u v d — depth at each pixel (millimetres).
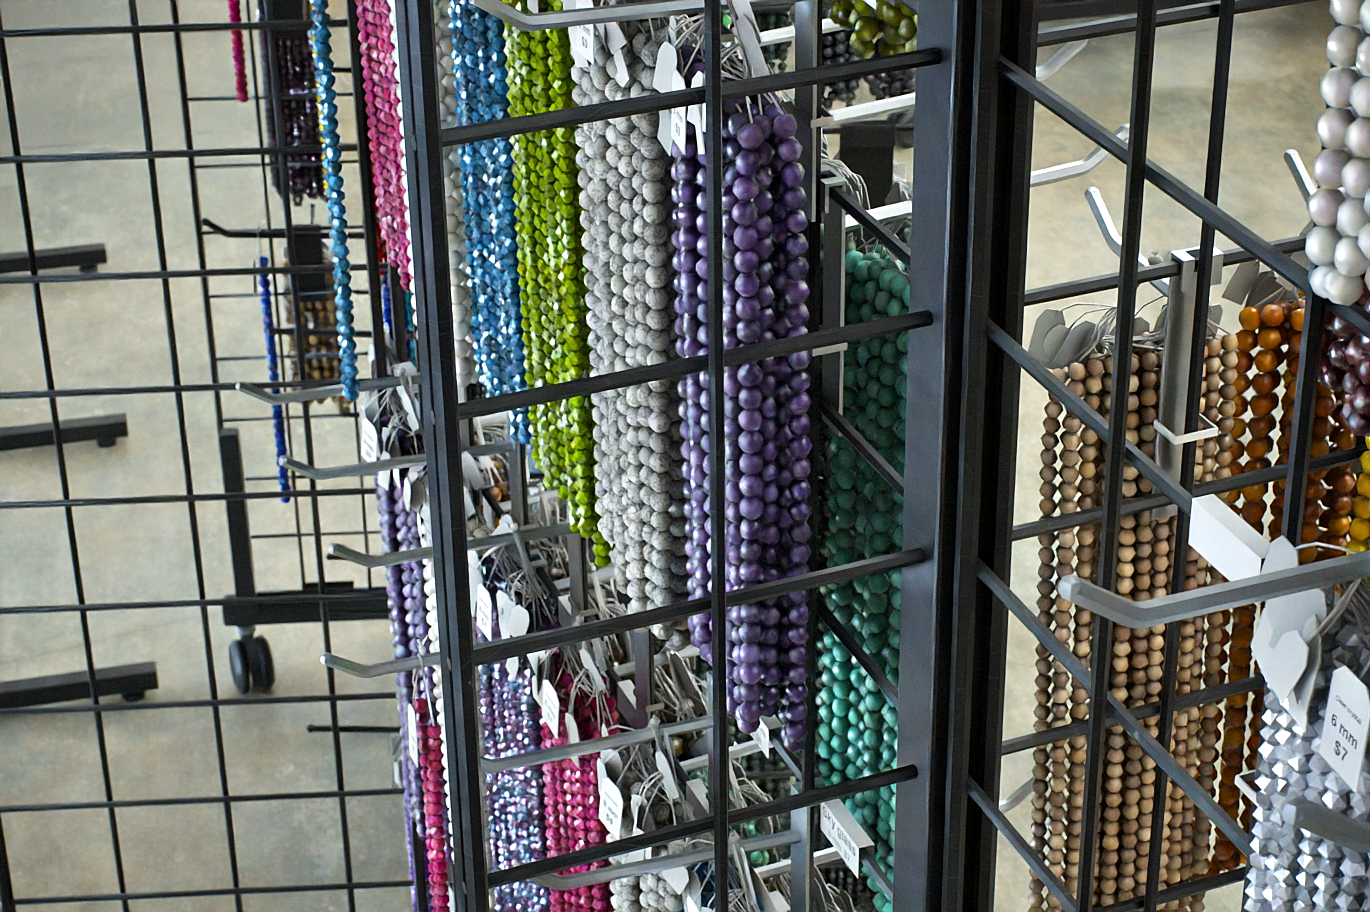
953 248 738
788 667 891
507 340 1062
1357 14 497
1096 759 731
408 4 652
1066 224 4306
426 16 652
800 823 948
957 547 781
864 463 904
